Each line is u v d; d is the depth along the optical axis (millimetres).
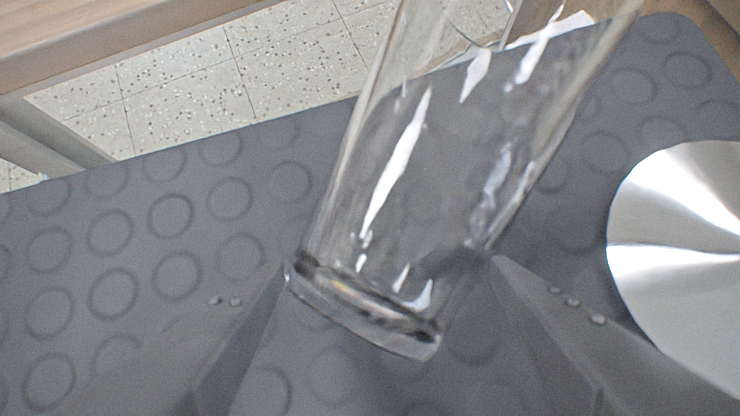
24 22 246
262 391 162
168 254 185
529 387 157
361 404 159
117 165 202
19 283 185
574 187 183
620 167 185
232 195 193
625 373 73
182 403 73
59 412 68
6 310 181
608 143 189
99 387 75
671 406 64
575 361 79
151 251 186
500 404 155
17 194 200
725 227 160
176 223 190
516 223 179
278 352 167
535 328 98
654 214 168
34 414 165
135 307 177
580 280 169
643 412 64
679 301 156
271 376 164
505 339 163
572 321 92
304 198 190
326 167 194
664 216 167
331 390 161
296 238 183
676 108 193
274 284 130
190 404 75
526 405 155
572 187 183
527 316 103
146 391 73
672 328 154
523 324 107
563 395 83
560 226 177
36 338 176
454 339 164
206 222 189
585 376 74
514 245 176
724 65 199
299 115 205
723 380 148
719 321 151
